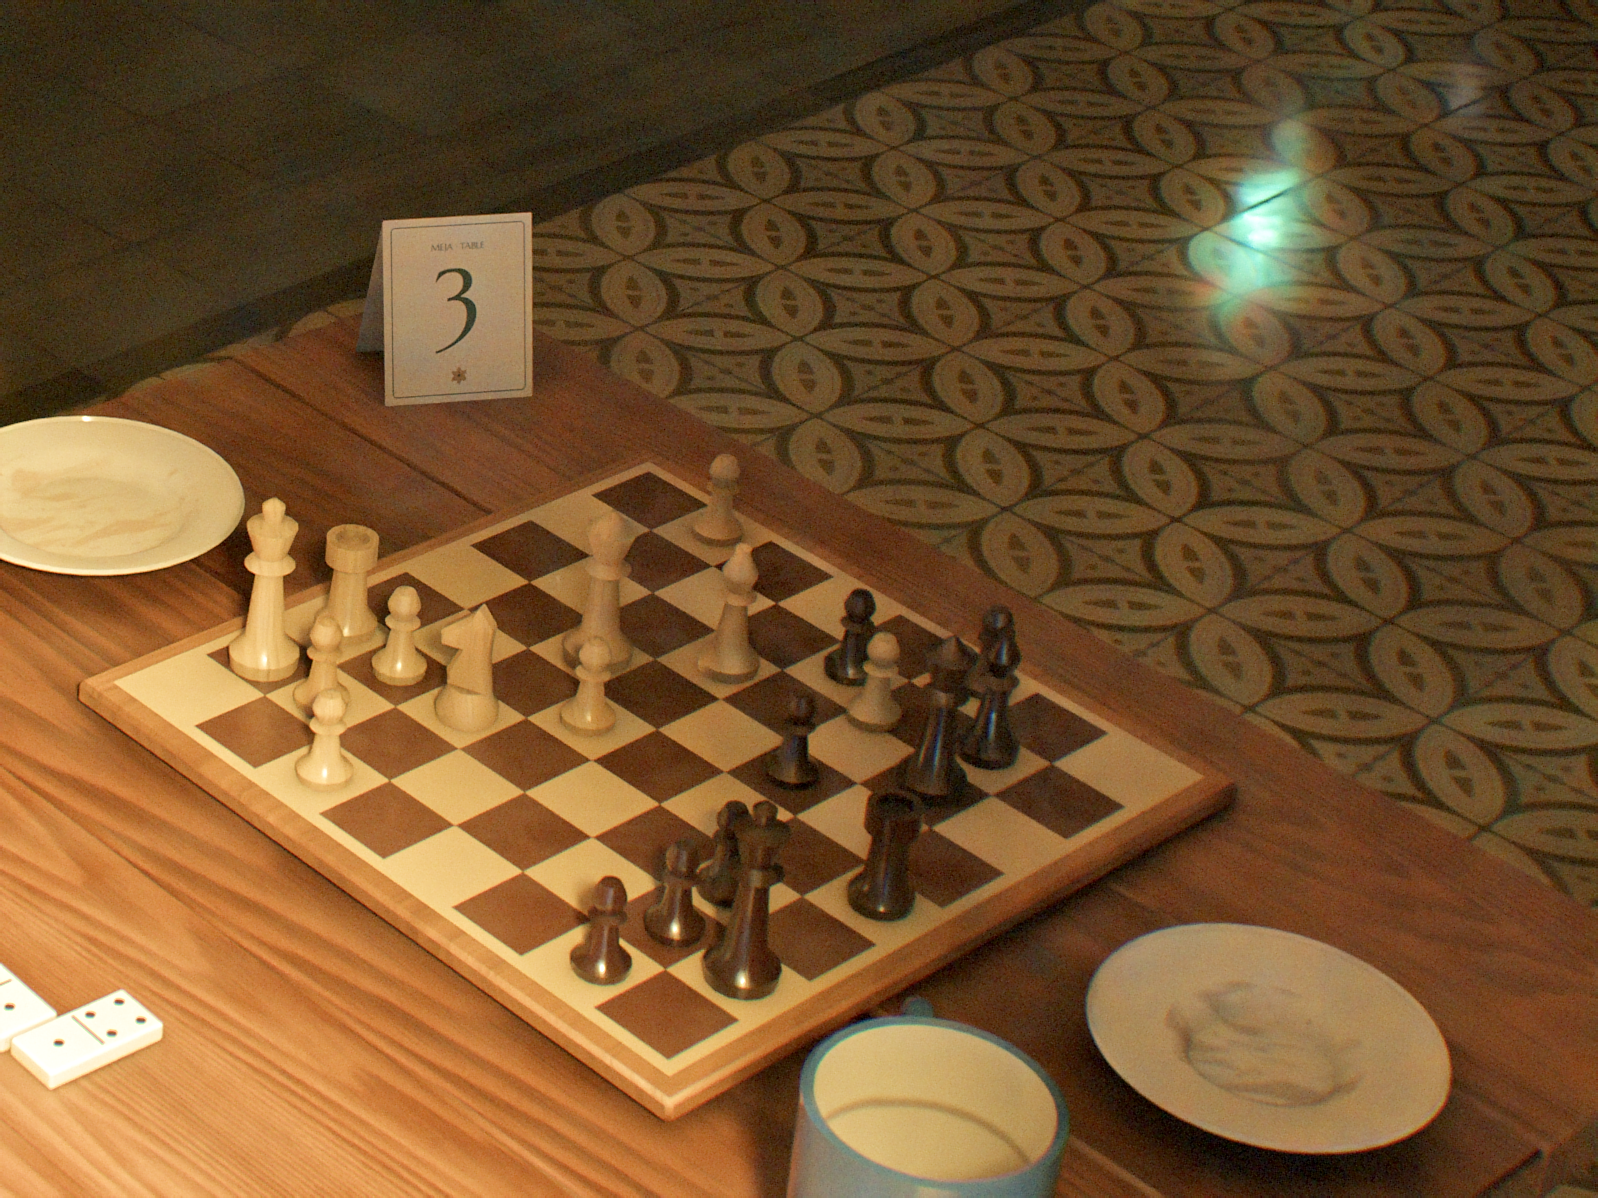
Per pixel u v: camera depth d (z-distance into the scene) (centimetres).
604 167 374.2
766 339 343.5
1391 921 140.9
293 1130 126.1
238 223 357.5
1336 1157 128.5
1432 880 143.4
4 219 354.9
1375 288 361.5
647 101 389.2
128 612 154.1
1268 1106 128.2
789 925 135.7
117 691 146.3
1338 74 408.0
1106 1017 131.5
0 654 150.7
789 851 139.8
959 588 160.2
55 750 145.0
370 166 370.7
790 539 160.2
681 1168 125.7
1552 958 139.5
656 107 388.0
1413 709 295.0
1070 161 383.0
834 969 133.6
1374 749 289.5
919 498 319.4
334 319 341.3
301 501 163.0
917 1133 120.3
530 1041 131.1
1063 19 416.7
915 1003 121.0
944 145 384.4
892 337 345.6
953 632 154.4
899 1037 118.6
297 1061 129.3
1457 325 355.6
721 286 352.5
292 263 350.8
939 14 415.6
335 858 137.5
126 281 345.2
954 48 407.3
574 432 170.1
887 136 385.5
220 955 134.3
